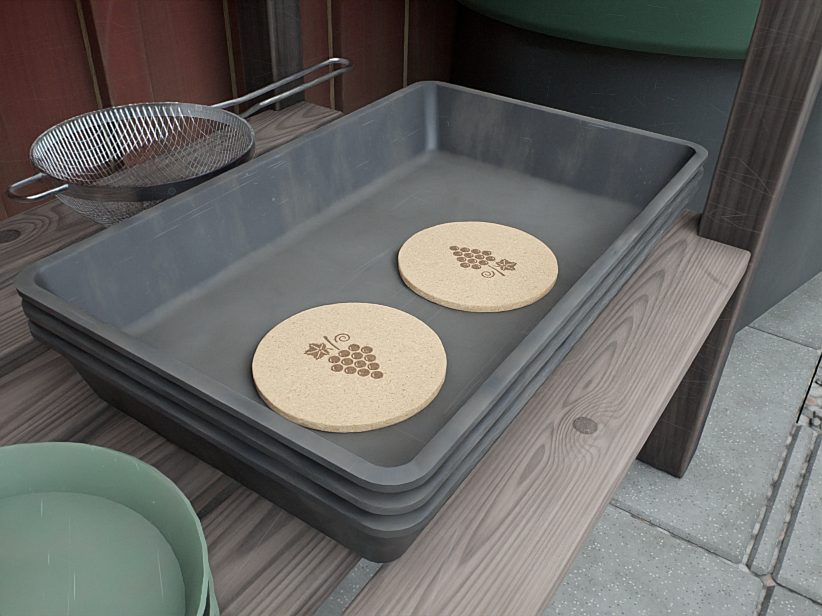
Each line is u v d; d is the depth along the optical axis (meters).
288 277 0.464
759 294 0.875
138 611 0.247
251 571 0.323
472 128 0.596
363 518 0.279
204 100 0.791
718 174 0.542
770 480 0.698
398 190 0.565
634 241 0.409
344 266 0.476
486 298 0.442
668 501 0.671
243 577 0.321
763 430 0.748
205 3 0.750
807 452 0.731
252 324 0.424
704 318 0.484
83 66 0.663
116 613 0.246
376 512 0.270
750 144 0.520
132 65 0.679
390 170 0.581
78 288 0.385
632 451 0.390
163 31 0.720
